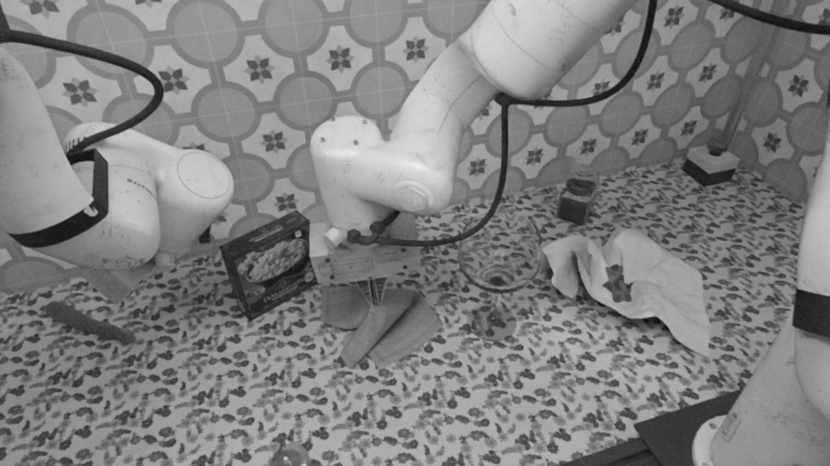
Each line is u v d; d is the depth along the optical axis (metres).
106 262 0.465
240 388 0.732
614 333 0.799
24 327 0.822
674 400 0.710
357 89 0.847
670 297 0.844
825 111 0.959
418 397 0.718
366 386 0.732
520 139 1.006
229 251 0.755
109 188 0.471
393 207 0.538
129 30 0.701
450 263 0.923
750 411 0.515
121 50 0.712
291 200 0.933
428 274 0.903
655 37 0.960
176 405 0.713
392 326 0.806
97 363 0.767
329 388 0.730
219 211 0.554
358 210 0.565
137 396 0.724
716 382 0.731
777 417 0.484
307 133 0.866
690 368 0.749
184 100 0.776
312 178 0.919
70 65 0.704
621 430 0.677
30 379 0.747
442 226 1.003
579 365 0.755
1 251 0.828
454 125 0.553
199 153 0.553
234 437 0.676
